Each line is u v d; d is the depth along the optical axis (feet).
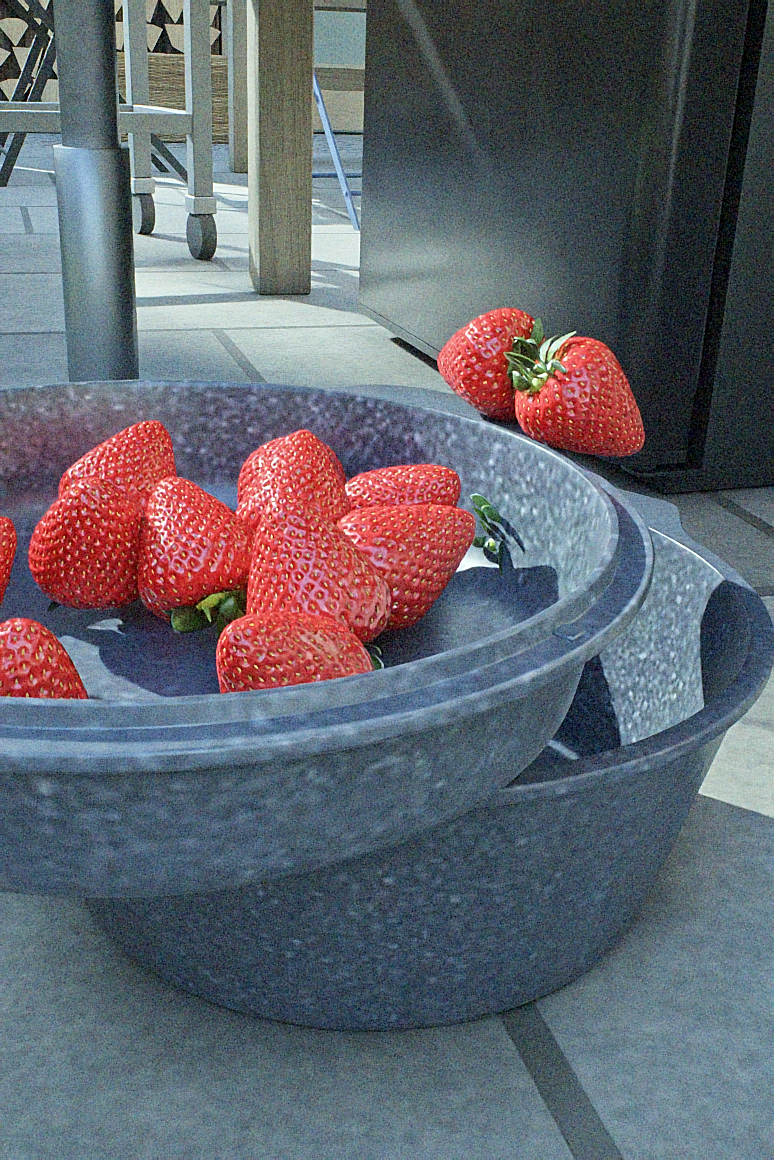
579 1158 1.145
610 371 1.316
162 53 14.658
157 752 0.757
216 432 1.564
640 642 1.669
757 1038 1.296
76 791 0.807
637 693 1.663
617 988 1.359
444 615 1.342
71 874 0.849
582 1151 1.153
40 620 1.294
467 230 3.500
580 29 2.804
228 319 4.725
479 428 1.419
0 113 5.410
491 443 1.405
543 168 3.035
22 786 0.806
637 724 1.653
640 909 1.407
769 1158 1.153
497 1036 1.285
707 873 1.560
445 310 3.711
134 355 3.089
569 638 0.923
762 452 2.973
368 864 1.110
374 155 4.191
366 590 1.081
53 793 0.808
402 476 1.335
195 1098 1.195
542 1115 1.190
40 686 0.844
